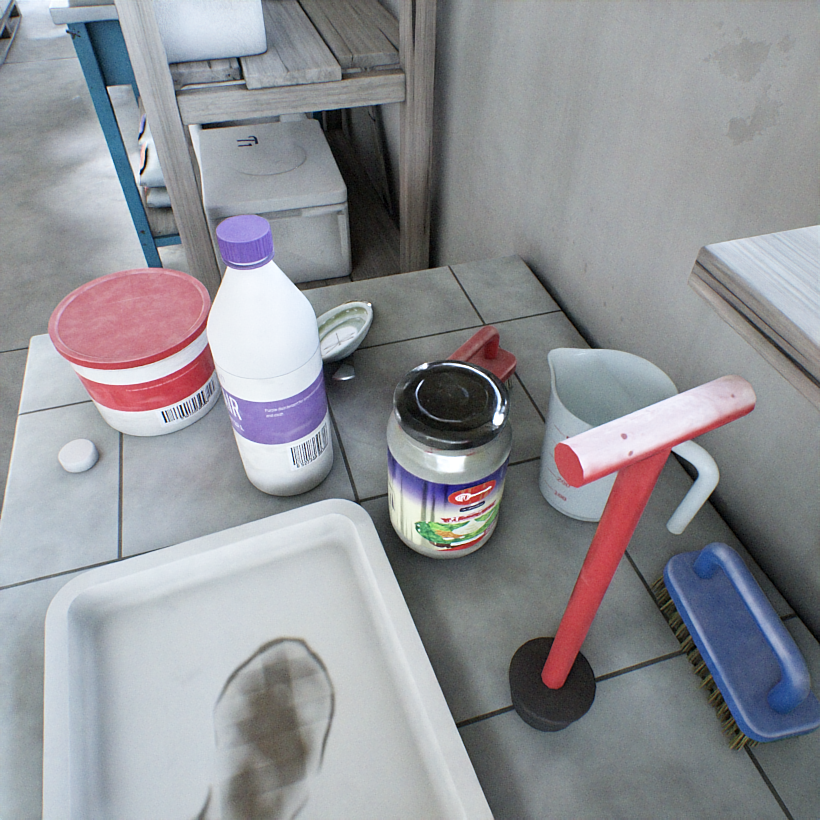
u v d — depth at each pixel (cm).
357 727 43.0
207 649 46.7
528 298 77.5
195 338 56.7
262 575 50.9
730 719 42.4
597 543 30.1
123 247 235.8
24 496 56.6
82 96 337.9
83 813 38.5
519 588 50.6
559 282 78.0
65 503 56.1
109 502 56.2
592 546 30.8
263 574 50.9
